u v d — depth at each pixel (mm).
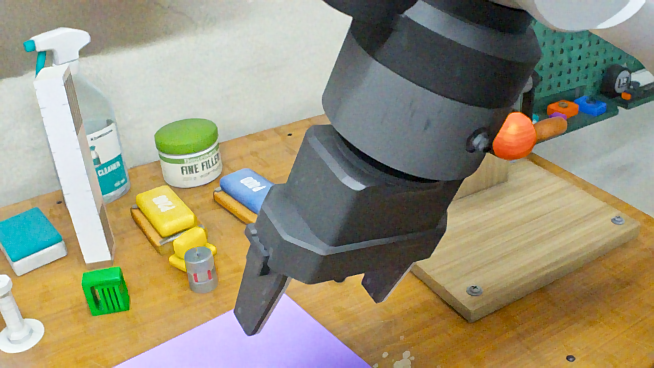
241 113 1000
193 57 923
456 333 573
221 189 809
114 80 879
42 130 856
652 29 293
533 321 577
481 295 589
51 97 597
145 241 743
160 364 547
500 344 555
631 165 1617
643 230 688
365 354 558
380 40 265
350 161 307
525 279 604
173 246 720
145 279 677
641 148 1610
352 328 590
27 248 692
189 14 892
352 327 591
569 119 1267
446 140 276
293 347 557
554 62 1270
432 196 333
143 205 755
